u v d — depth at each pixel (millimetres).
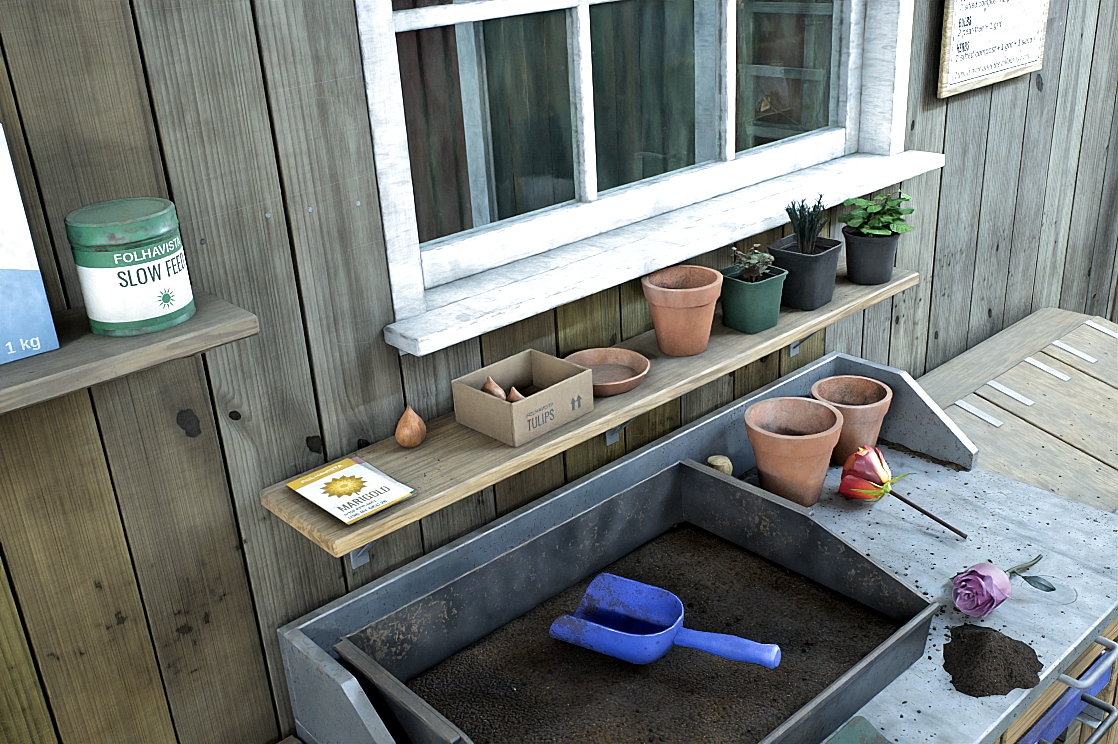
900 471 1771
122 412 1088
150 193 1049
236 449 1186
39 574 1073
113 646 1148
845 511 1668
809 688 1239
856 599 1389
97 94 992
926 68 1914
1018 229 2320
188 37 1034
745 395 1767
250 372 1173
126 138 1020
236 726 1283
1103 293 2731
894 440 1856
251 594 1258
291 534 1265
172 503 1151
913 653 1313
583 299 1486
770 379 1842
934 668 1325
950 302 2199
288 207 1152
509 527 1453
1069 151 2388
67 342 936
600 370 1430
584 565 1471
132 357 907
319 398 1241
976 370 2160
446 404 1371
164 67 1027
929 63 1916
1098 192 2548
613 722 1204
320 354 1226
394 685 1148
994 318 2353
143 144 1032
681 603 1301
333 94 1152
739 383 1785
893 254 1673
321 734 1256
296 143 1138
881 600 1358
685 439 1664
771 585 1436
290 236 1168
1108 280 2730
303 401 1228
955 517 1634
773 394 1793
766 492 1469
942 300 2174
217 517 1192
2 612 1059
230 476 1191
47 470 1051
